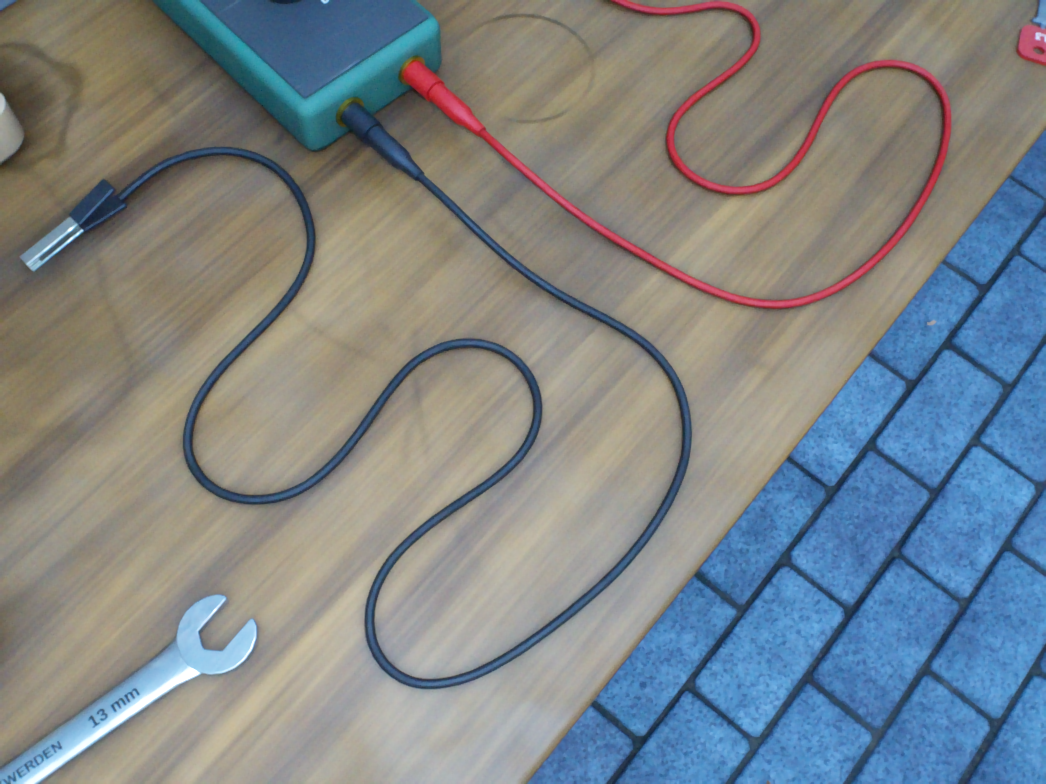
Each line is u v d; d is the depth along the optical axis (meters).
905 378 1.383
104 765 0.388
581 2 0.563
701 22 0.560
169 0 0.518
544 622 0.418
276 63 0.485
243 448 0.444
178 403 0.452
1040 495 1.317
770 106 0.537
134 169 0.503
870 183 0.519
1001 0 0.578
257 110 0.522
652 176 0.515
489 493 0.441
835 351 0.477
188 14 0.509
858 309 0.487
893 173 0.522
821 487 1.306
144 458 0.440
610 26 0.556
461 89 0.533
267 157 0.510
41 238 0.484
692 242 0.499
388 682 0.405
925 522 1.291
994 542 1.284
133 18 0.544
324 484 0.439
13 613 0.410
